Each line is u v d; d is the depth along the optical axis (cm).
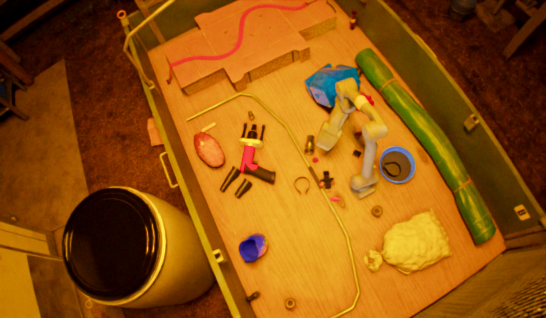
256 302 134.6
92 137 248.0
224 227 148.7
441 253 120.9
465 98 116.4
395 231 128.0
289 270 136.8
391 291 125.2
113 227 114.0
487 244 121.8
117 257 109.8
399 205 137.0
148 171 227.7
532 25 172.1
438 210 132.4
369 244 134.0
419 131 138.1
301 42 163.4
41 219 231.0
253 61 164.4
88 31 297.2
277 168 153.7
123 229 113.0
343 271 132.3
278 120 160.8
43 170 246.6
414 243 120.2
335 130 130.6
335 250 136.0
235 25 175.5
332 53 170.5
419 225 125.1
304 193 147.3
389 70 149.0
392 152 145.5
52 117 264.7
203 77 166.9
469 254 122.5
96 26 297.0
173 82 182.8
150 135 230.2
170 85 182.5
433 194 135.2
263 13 175.3
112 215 115.7
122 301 106.9
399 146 142.7
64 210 229.5
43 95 277.6
